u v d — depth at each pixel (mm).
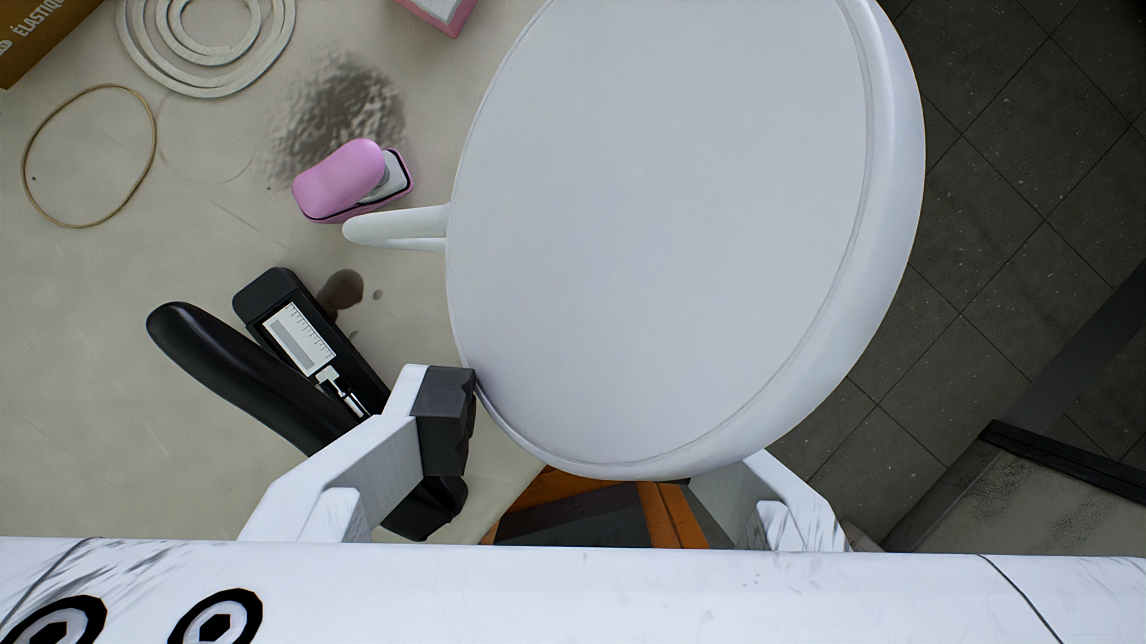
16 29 334
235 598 53
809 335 60
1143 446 1238
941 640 58
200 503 399
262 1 364
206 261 380
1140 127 1152
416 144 380
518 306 100
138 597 52
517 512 925
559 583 59
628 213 82
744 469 89
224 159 374
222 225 378
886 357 1175
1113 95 1141
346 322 391
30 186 368
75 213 372
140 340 384
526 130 103
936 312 1171
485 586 57
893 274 61
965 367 1190
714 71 73
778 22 66
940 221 1148
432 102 378
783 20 66
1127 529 856
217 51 364
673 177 76
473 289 112
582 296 87
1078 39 1123
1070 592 66
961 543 1069
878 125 57
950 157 1134
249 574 55
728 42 71
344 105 374
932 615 61
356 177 319
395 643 51
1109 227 1173
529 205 100
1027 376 1201
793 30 65
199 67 366
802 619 58
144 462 394
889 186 56
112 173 370
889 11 1093
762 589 61
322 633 51
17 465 388
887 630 59
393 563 59
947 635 59
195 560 56
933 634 59
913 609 61
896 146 56
